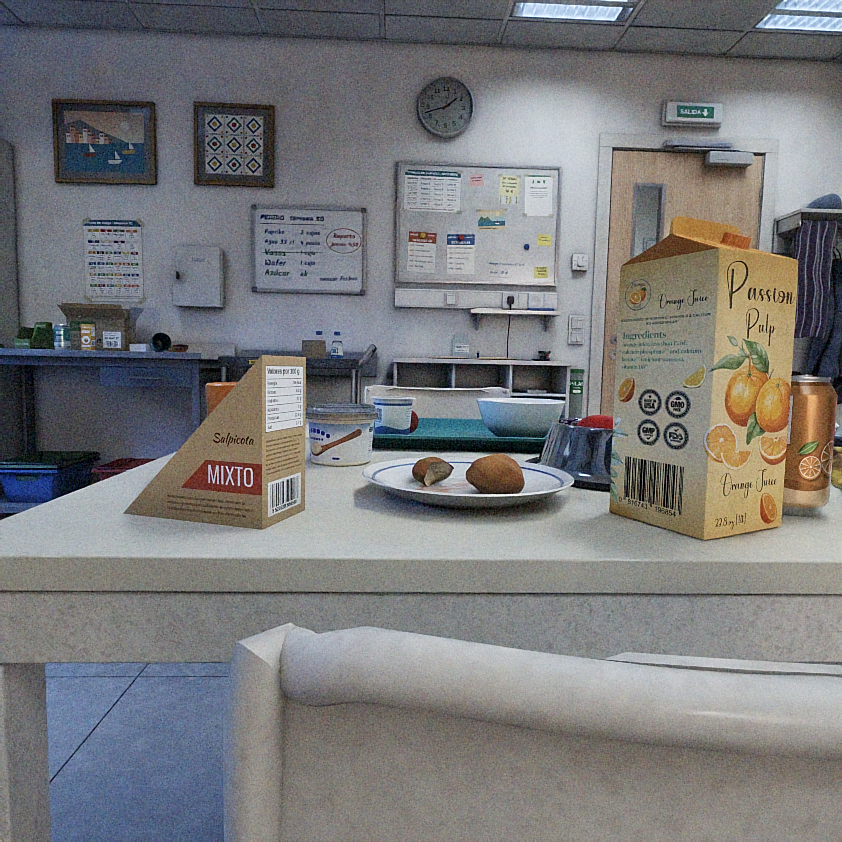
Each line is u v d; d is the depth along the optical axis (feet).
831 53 10.216
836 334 10.359
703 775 0.326
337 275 10.406
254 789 0.350
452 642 0.329
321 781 0.356
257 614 1.191
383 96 10.209
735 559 1.220
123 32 9.944
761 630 1.240
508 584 1.198
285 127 10.186
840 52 10.223
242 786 0.350
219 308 10.403
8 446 10.001
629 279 1.515
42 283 10.242
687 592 1.215
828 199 10.091
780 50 10.156
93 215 10.179
